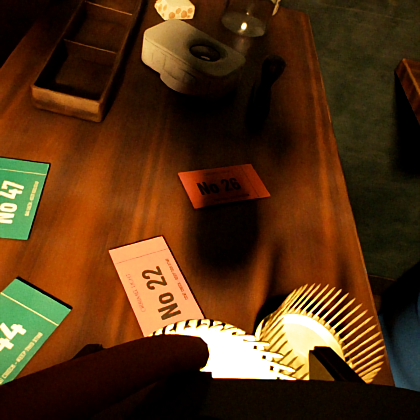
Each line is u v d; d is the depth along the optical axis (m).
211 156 0.458
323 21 0.799
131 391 0.062
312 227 0.423
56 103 0.432
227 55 0.530
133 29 0.567
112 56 0.505
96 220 0.367
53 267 0.328
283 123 0.531
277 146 0.497
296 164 0.483
